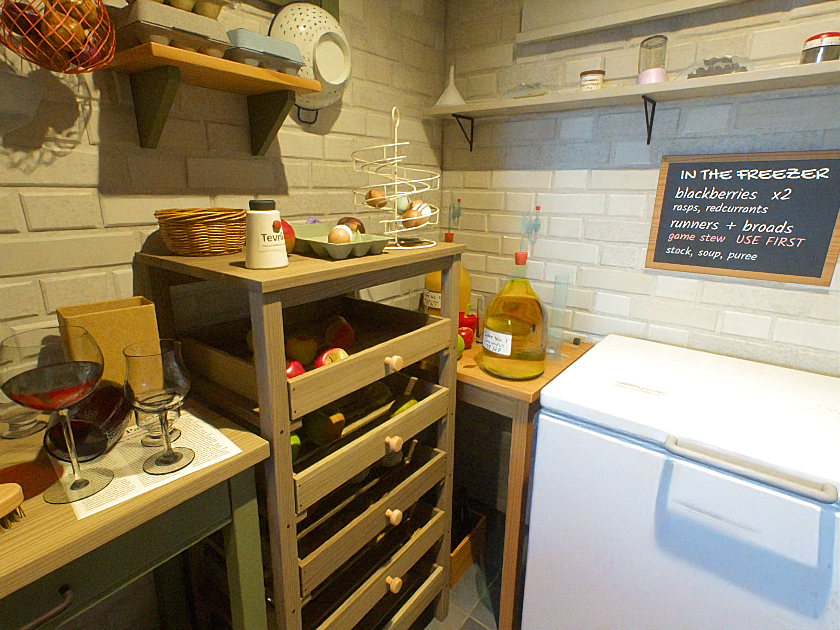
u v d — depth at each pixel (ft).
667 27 4.016
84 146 2.825
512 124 5.005
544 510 3.637
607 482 3.268
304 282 2.494
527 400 3.748
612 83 4.359
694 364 3.925
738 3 3.703
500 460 6.041
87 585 2.016
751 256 3.948
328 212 4.379
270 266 2.560
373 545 4.085
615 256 4.641
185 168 3.296
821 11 3.462
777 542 2.720
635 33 4.163
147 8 2.518
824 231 3.649
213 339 3.536
